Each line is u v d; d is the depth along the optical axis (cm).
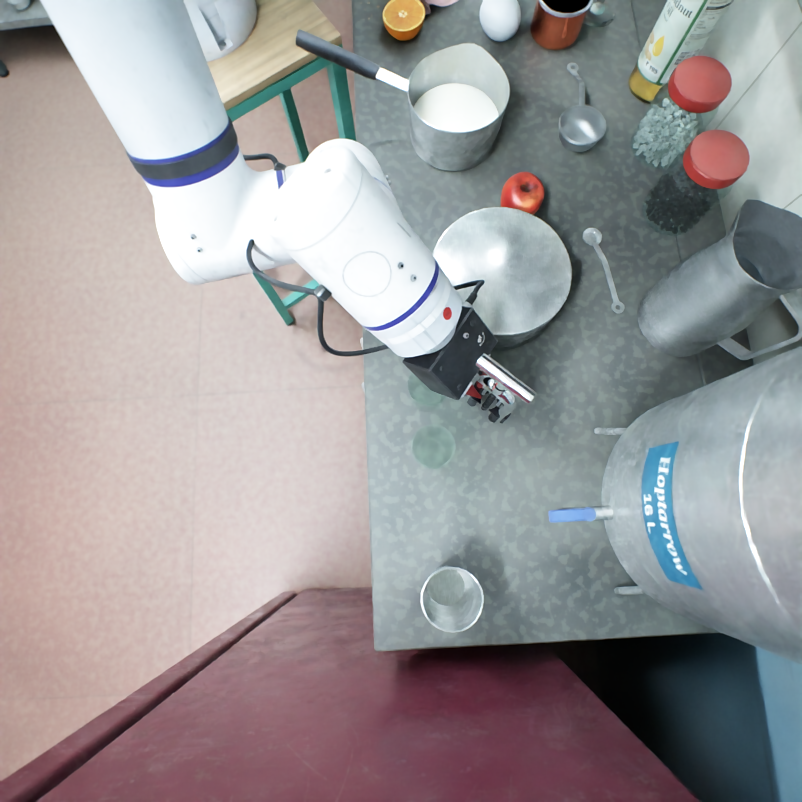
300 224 36.9
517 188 68.2
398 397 68.0
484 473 65.6
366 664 68.7
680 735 93.5
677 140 71.6
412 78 69.1
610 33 80.2
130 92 36.3
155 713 54.6
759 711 71.2
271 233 39.3
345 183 36.5
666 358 68.5
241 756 44.0
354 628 89.9
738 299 53.2
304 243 38.4
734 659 76.4
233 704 56.2
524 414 67.2
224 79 78.1
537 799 35.5
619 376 68.1
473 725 48.0
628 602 61.9
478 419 67.1
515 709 51.2
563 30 75.8
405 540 64.0
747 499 28.7
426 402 67.7
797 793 64.2
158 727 50.9
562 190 74.3
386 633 61.6
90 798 38.2
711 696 82.9
